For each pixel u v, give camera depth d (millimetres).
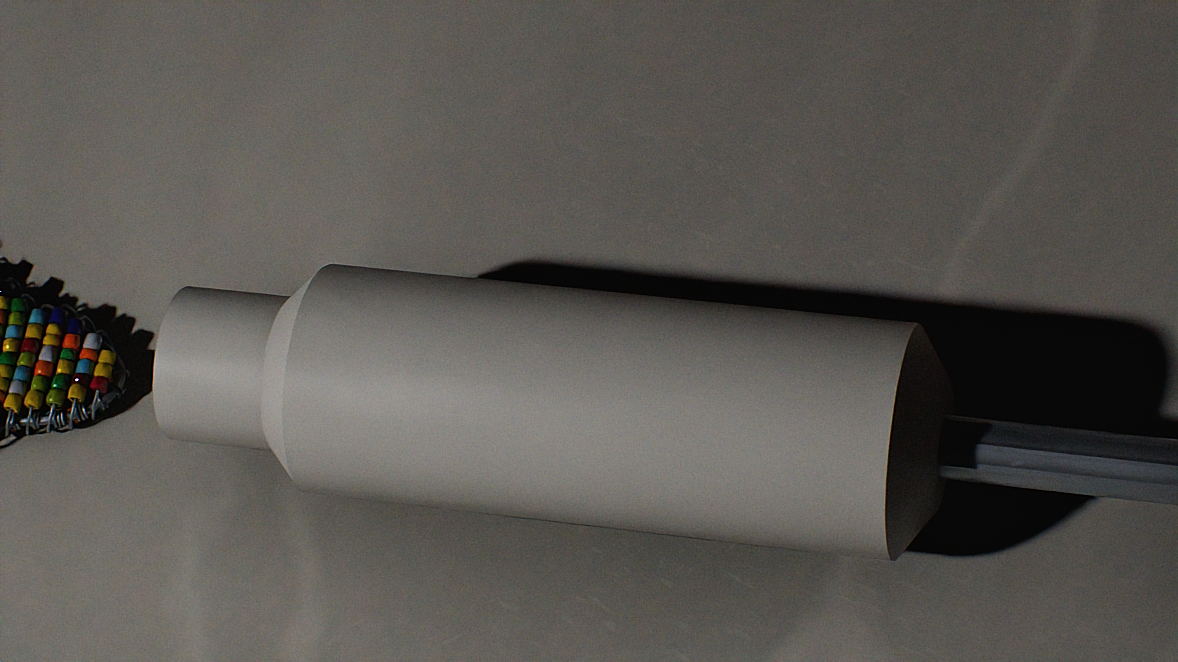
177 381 494
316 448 486
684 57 535
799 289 513
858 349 471
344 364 483
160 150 543
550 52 540
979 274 509
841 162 522
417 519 505
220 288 529
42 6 560
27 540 514
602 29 540
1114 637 479
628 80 535
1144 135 516
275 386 487
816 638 486
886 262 513
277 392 486
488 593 498
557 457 477
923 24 531
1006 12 530
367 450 484
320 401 484
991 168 517
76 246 537
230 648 500
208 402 494
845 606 488
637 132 530
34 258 537
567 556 498
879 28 532
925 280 510
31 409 518
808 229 517
